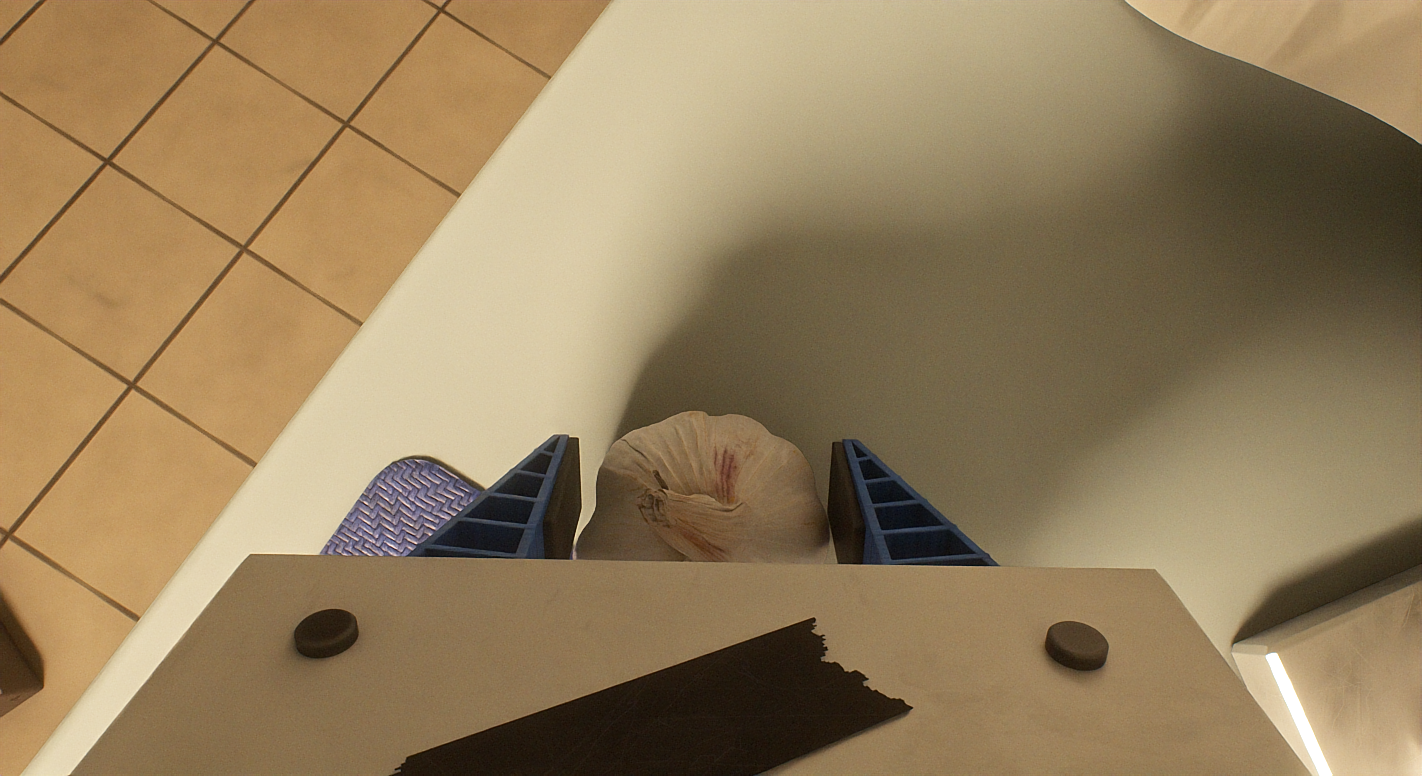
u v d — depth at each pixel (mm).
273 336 1104
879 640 97
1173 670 93
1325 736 198
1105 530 218
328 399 204
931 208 232
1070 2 250
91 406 1062
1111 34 250
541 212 219
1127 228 237
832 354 220
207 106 1157
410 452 203
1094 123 243
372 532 198
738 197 226
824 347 220
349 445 202
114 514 1040
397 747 82
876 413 218
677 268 220
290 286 1120
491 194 219
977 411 221
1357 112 254
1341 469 229
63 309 1082
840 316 222
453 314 211
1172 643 97
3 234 1093
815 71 236
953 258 229
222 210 1130
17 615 1006
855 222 228
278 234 1132
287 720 85
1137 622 100
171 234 1117
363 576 105
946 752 83
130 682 187
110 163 1127
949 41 243
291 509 198
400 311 210
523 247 217
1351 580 223
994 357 225
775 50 236
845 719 86
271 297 1114
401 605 100
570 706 87
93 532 1033
